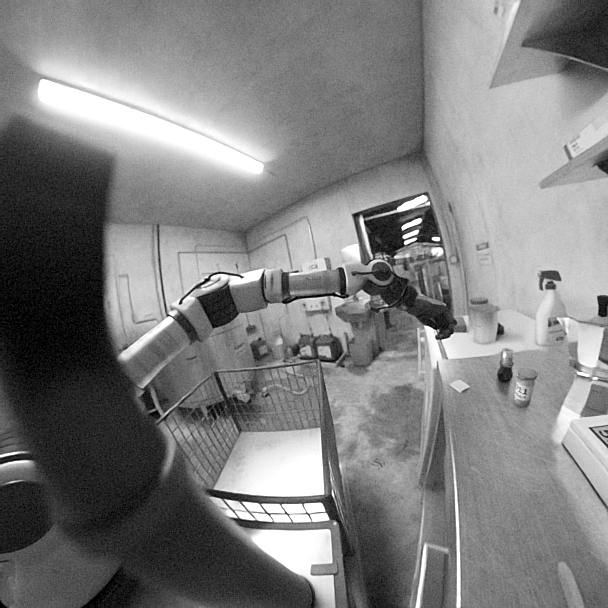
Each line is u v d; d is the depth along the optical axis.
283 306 3.102
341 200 2.218
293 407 1.503
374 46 0.440
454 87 0.422
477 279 1.102
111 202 1.078
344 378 1.898
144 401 1.330
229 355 1.504
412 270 10.894
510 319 0.510
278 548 0.087
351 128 1.192
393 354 2.169
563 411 0.090
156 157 0.919
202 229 2.610
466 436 0.161
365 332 2.316
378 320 2.366
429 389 0.532
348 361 2.332
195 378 1.229
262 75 0.594
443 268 3.570
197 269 2.493
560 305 0.230
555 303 0.241
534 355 0.226
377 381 1.657
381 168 1.822
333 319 2.573
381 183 1.871
